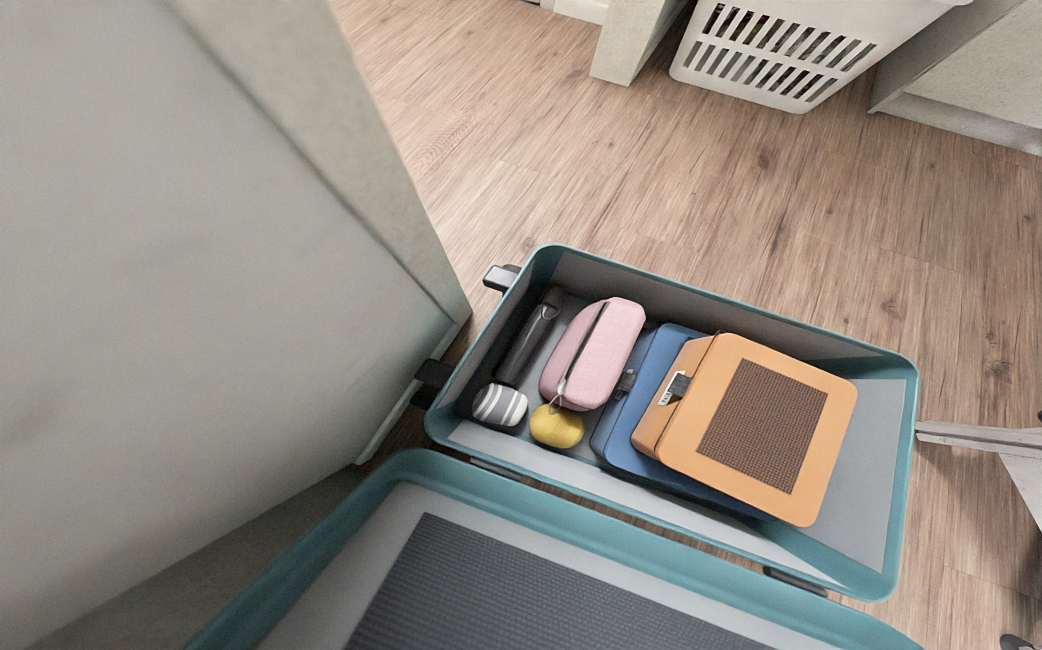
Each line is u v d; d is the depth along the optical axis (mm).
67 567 130
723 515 447
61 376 94
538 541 272
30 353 85
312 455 290
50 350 89
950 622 441
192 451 156
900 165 743
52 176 73
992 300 628
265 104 98
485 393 451
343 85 117
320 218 149
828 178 716
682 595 267
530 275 476
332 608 168
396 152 161
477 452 322
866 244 658
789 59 676
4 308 77
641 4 620
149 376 118
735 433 346
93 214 82
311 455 288
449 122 710
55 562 124
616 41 696
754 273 618
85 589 144
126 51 73
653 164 701
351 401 303
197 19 75
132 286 98
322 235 156
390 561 206
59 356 91
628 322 418
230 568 235
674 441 340
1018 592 458
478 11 854
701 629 236
